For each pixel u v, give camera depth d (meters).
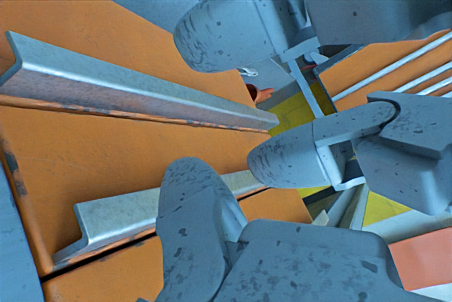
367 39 0.069
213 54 0.095
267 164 0.121
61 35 0.251
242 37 0.088
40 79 0.186
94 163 0.217
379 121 0.101
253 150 0.129
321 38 0.080
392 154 0.093
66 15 0.268
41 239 0.165
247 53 0.092
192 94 0.331
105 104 0.246
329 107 2.305
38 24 0.237
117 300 0.184
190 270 0.051
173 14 0.815
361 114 0.108
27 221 0.166
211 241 0.053
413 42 1.617
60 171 0.192
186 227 0.059
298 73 1.758
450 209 0.094
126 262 0.201
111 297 0.182
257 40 0.088
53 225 0.174
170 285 0.050
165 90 0.286
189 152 0.330
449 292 2.036
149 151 0.274
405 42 1.631
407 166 0.087
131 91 0.245
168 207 0.069
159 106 0.292
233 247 0.055
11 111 0.185
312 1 0.074
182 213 0.063
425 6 0.064
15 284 0.148
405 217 2.116
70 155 0.204
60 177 0.191
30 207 0.168
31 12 0.237
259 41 0.088
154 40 0.386
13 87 0.184
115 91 0.234
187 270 0.051
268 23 0.086
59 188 0.187
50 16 0.251
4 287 0.145
